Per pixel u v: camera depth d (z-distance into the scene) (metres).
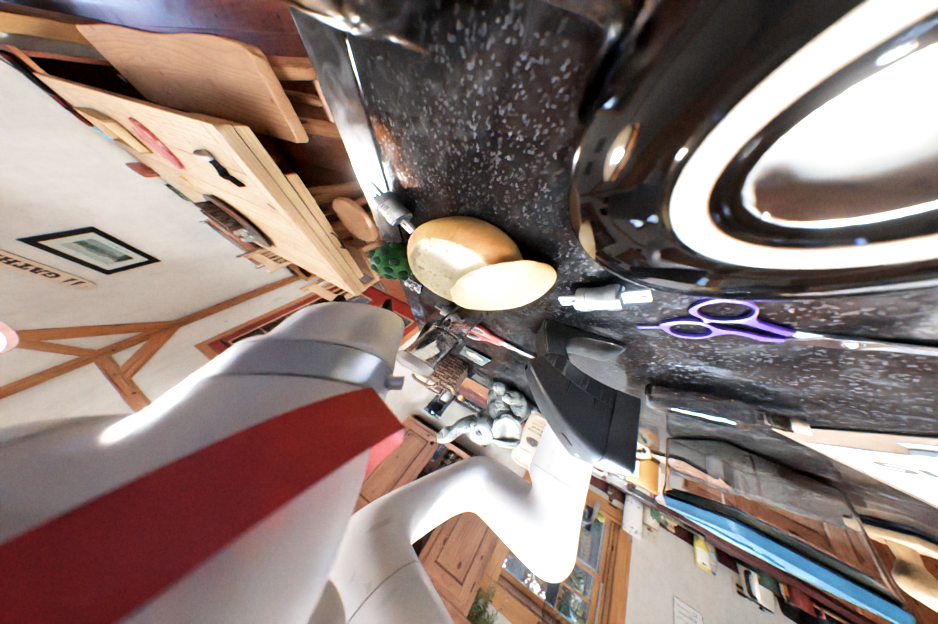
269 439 0.053
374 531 0.178
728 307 0.133
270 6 0.825
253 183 0.725
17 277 1.580
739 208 0.060
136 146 1.000
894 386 0.123
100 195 1.635
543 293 0.193
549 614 1.367
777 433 0.206
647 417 0.325
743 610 1.406
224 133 0.573
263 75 0.657
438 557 1.259
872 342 0.108
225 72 0.717
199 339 2.394
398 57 0.114
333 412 0.066
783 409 0.178
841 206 0.051
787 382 0.155
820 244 0.055
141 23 1.244
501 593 1.343
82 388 1.932
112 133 1.059
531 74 0.095
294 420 0.058
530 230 0.161
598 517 1.654
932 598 0.200
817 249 0.055
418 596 0.141
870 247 0.051
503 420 0.557
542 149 0.115
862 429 0.156
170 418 0.053
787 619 1.398
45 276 1.656
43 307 1.741
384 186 0.202
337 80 0.142
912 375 0.114
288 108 0.742
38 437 0.050
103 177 1.601
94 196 1.619
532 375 0.201
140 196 1.776
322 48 0.130
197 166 0.879
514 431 0.550
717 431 0.257
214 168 0.797
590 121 0.071
